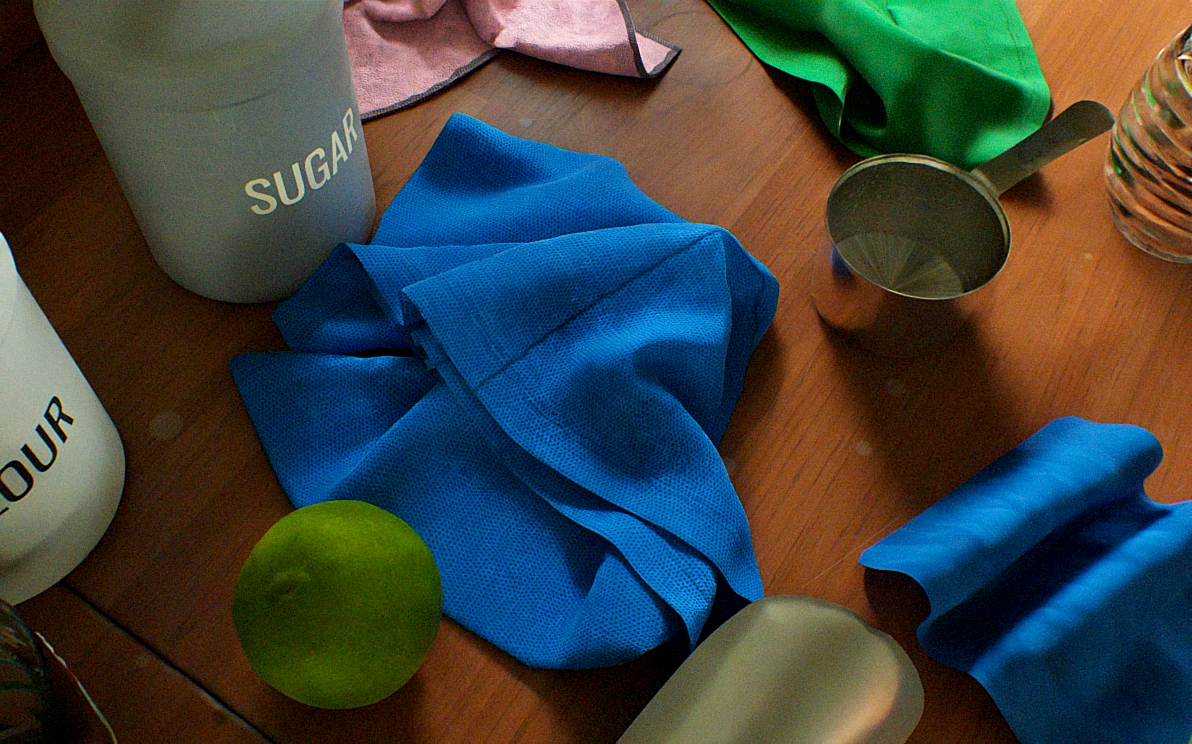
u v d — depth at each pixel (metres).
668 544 0.438
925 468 0.485
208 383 0.493
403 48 0.605
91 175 0.552
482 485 0.467
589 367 0.467
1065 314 0.532
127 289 0.517
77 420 0.417
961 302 0.479
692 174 0.569
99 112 0.428
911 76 0.553
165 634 0.433
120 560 0.448
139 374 0.494
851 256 0.543
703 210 0.557
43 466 0.398
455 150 0.545
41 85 0.583
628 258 0.490
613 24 0.602
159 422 0.482
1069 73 0.619
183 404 0.487
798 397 0.501
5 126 0.567
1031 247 0.553
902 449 0.490
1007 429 0.497
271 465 0.469
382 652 0.375
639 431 0.460
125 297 0.515
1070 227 0.561
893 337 0.499
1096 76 0.619
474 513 0.461
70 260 0.525
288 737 0.415
